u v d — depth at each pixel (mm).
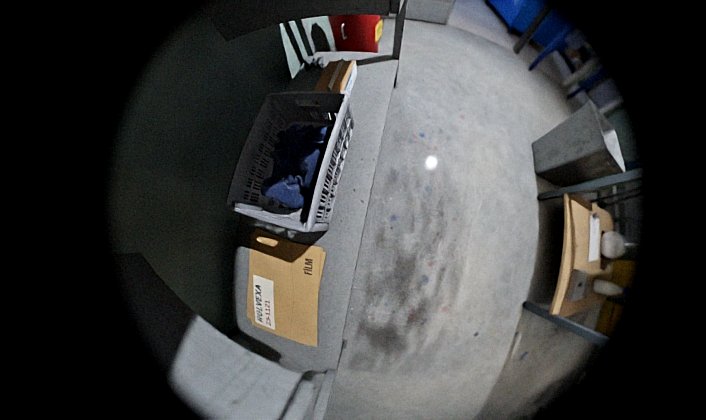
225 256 483
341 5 162
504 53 910
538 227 686
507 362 564
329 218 481
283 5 147
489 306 635
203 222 372
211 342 92
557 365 495
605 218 464
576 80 707
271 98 403
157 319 63
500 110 791
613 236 352
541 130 779
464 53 874
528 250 670
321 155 471
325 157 354
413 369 593
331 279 479
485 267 666
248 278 476
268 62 449
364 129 546
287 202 453
